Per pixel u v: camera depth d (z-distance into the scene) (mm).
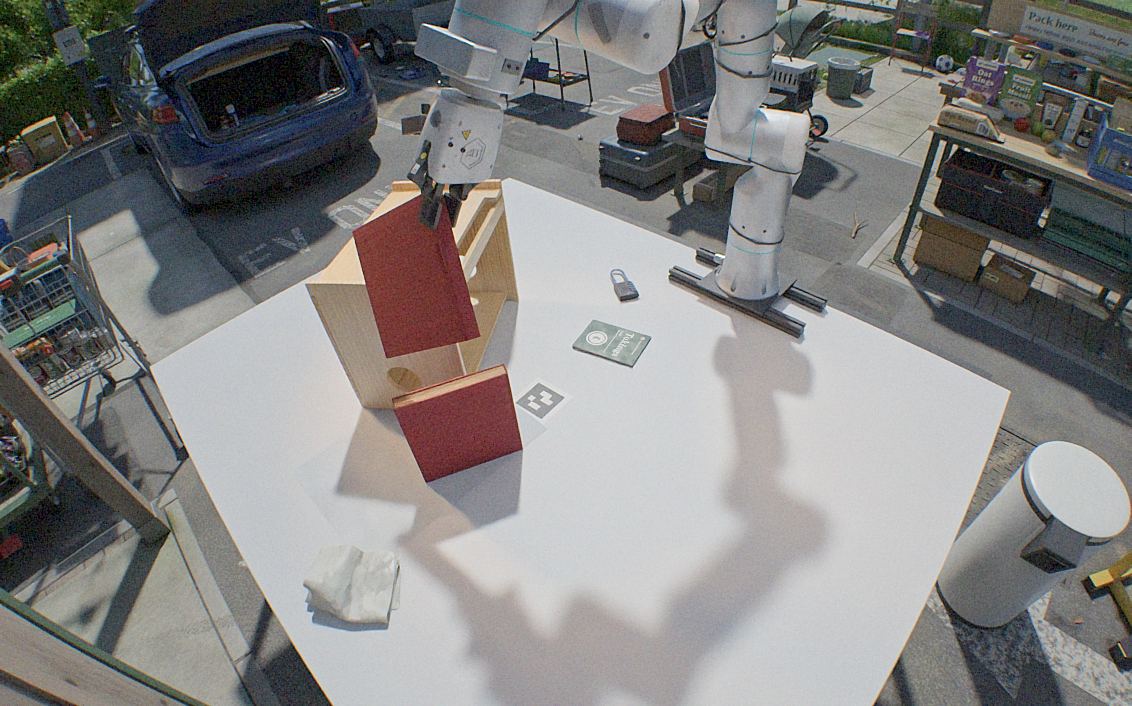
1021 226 2318
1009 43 2133
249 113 4339
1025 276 2492
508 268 1297
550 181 3863
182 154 3374
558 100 5304
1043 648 1321
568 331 1263
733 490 917
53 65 6534
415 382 1135
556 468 982
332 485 983
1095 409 1963
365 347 993
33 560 1782
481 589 819
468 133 620
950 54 6084
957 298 2593
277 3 3669
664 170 3679
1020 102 2278
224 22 3490
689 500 910
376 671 728
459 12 549
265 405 1153
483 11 530
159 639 1564
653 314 1287
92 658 812
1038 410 2002
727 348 1182
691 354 1176
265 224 3777
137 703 850
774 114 1004
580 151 4246
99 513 1960
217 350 1313
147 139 3535
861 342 1163
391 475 993
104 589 1696
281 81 4358
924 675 1345
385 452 1034
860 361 1120
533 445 1025
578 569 834
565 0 566
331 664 737
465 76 541
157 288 3265
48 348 1627
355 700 697
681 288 1355
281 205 3996
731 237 1202
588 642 747
